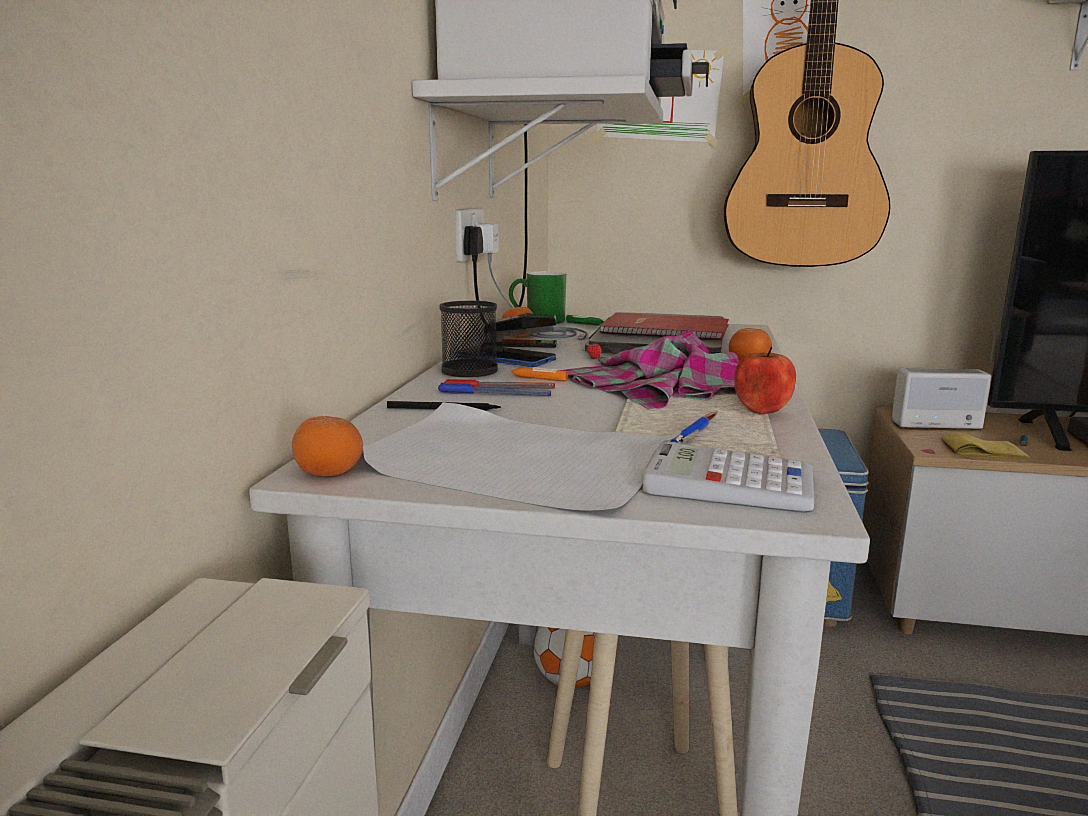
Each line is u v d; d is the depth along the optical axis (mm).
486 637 1639
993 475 1636
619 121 1419
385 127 994
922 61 1824
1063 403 1761
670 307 2088
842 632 1833
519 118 1405
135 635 543
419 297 1152
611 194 2037
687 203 2008
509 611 727
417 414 929
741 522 634
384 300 1023
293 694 490
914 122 1862
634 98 1078
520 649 1759
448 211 1261
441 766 1368
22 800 402
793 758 698
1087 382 1740
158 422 601
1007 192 1866
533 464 762
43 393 493
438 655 1344
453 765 1406
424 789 1280
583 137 2011
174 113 599
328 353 875
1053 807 1309
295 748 501
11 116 459
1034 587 1685
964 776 1375
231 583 614
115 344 552
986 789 1347
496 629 1725
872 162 1769
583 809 1153
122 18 541
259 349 735
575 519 645
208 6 632
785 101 1773
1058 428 1724
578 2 1054
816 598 651
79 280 516
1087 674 1679
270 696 473
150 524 599
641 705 1571
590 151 2017
